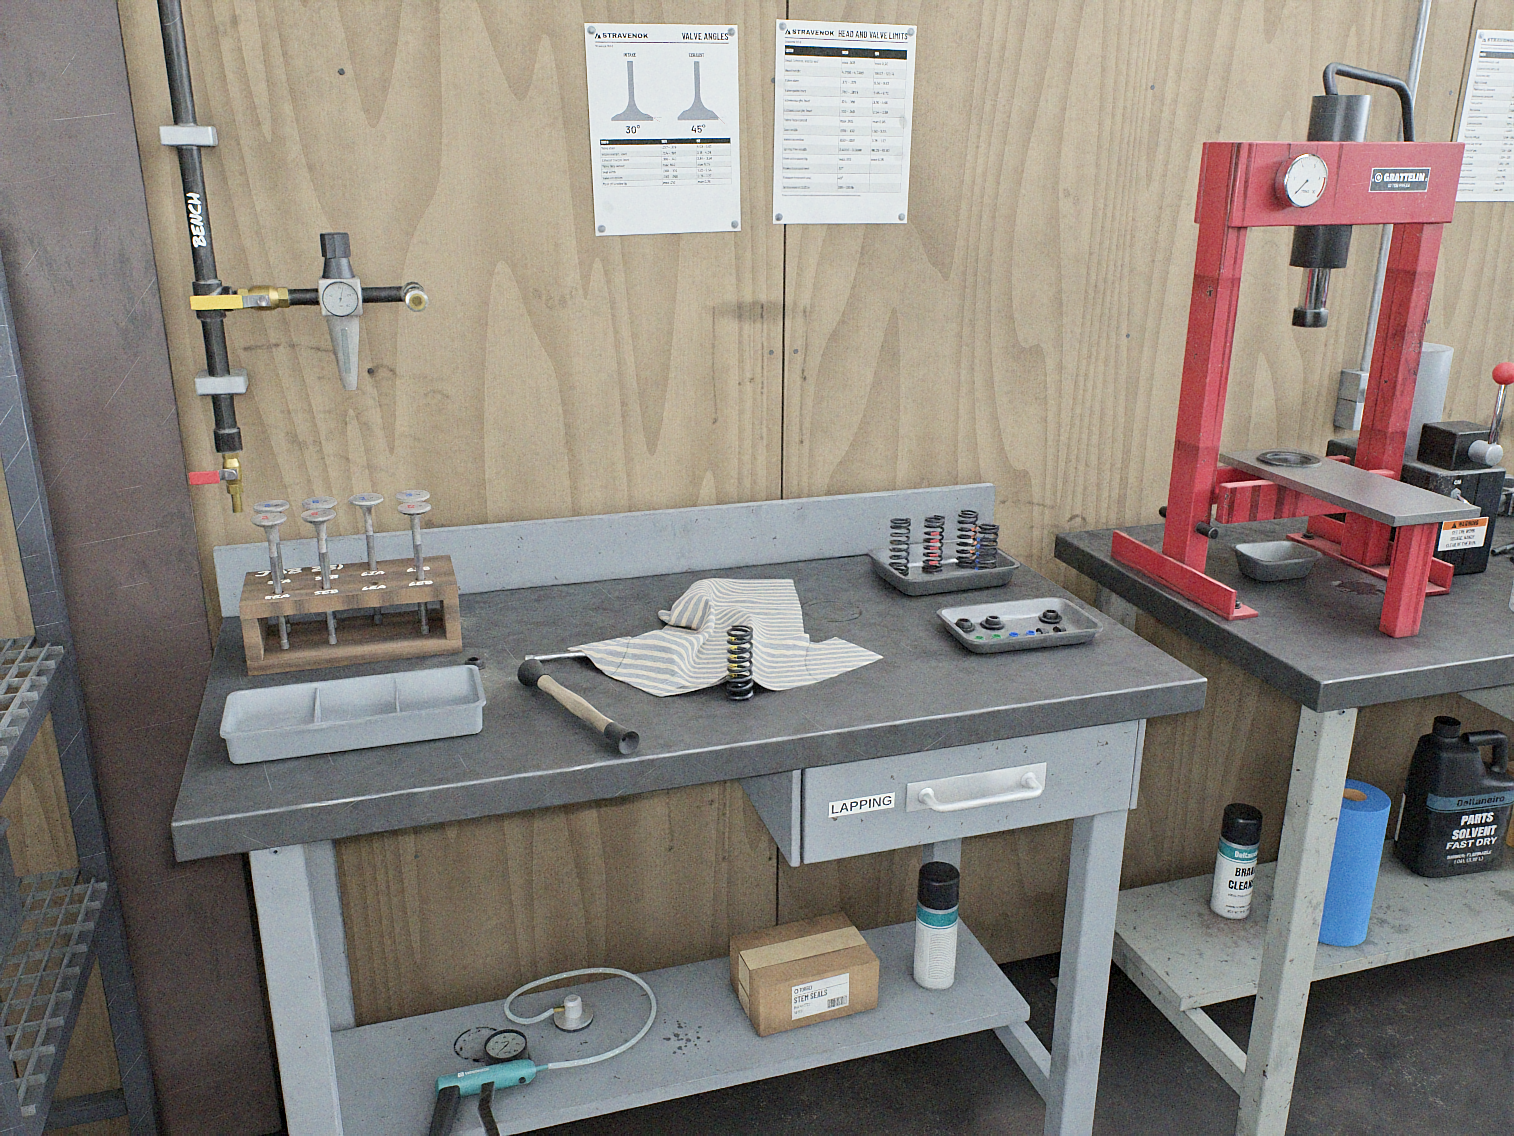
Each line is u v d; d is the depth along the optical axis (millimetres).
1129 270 2057
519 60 1681
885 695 1515
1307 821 1699
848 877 2265
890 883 2298
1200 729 2410
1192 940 2174
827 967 1923
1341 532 2054
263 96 1603
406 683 1474
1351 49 2056
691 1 1724
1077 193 1987
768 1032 1906
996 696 1514
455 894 2035
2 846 1632
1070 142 1957
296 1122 1426
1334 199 1721
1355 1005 2348
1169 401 2159
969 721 1477
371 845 1964
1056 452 2122
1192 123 2010
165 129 1525
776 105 1801
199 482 1646
